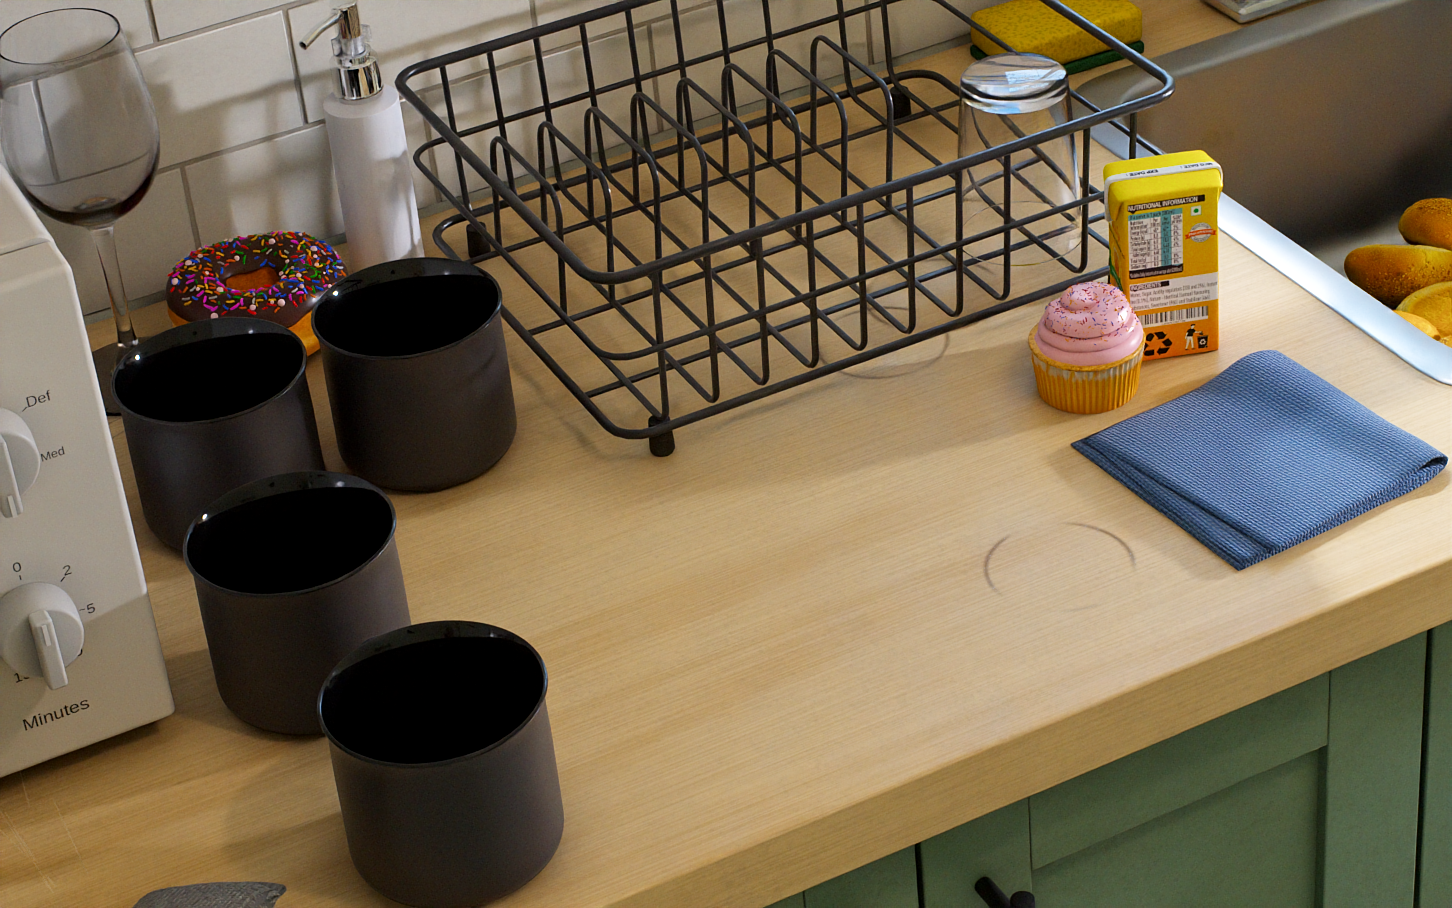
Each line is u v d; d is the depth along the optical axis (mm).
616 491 1599
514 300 1772
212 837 1397
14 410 1334
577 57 1871
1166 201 1602
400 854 1318
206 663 1507
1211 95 1948
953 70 1962
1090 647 1454
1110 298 1611
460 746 1398
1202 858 1553
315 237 1846
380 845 1321
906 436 1618
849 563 1528
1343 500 1520
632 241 1816
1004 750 1406
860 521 1557
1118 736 1437
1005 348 1681
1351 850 1593
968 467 1588
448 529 1585
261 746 1449
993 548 1527
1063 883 1513
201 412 1626
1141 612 1473
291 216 1831
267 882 1316
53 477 1359
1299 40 1962
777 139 1906
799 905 1423
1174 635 1456
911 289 1636
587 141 1772
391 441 1590
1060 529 1535
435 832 1306
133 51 1736
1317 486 1532
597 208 1854
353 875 1366
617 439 1640
